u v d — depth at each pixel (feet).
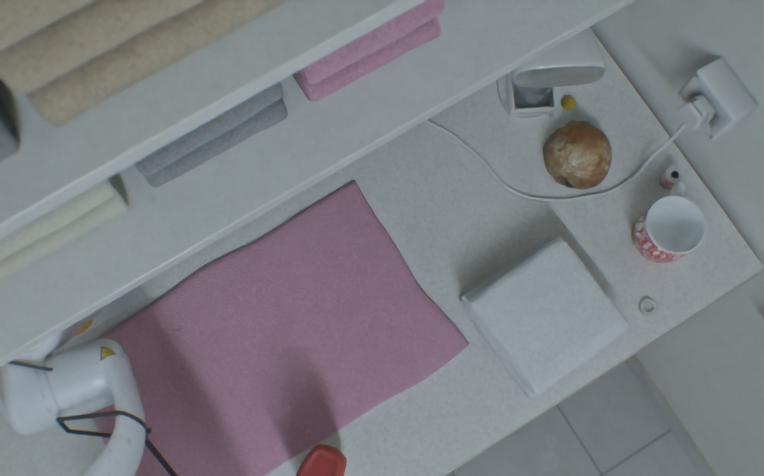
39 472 4.021
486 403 4.098
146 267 2.934
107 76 1.953
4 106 2.061
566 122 4.434
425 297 4.202
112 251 2.947
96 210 2.850
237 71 2.113
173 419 4.069
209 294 4.207
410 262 4.261
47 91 1.915
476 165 4.380
